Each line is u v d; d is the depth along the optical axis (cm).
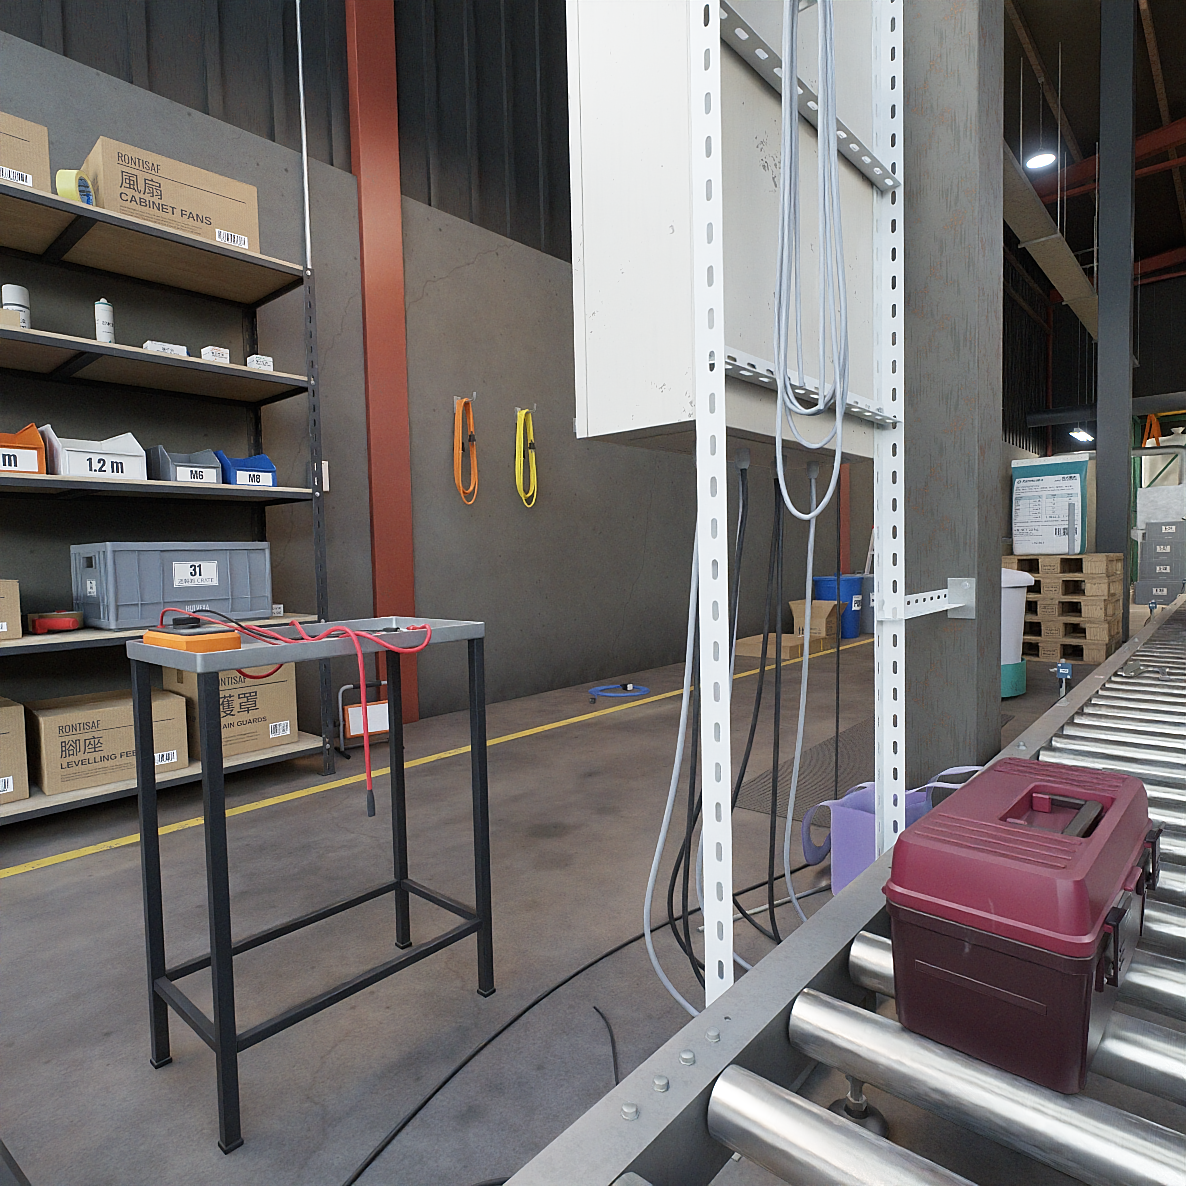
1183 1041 67.0
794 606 587.2
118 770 216.7
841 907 95.4
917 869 67.1
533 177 401.6
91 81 244.8
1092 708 207.8
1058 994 59.9
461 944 144.0
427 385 346.9
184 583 228.6
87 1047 115.8
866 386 131.3
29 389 233.6
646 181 93.9
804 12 111.1
